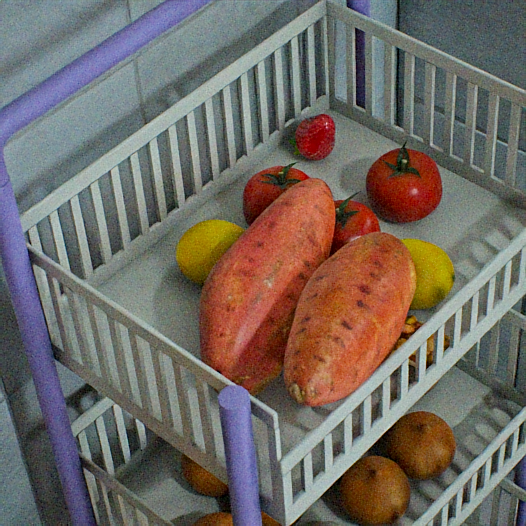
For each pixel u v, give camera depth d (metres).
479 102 1.422
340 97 1.333
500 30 1.342
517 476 1.498
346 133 1.323
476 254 1.201
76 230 1.140
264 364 1.072
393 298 1.029
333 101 1.339
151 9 1.137
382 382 1.031
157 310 1.177
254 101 1.310
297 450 0.973
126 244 1.201
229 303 1.073
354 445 1.044
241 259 1.091
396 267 1.048
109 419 1.372
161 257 1.221
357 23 1.249
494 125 1.200
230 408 0.924
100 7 1.090
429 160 1.219
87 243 1.216
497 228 1.222
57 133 1.120
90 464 1.235
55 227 1.118
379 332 1.010
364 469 1.300
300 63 1.342
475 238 1.215
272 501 1.012
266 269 1.082
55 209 1.108
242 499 0.996
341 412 0.999
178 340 1.152
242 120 1.252
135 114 1.185
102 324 1.169
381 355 1.019
